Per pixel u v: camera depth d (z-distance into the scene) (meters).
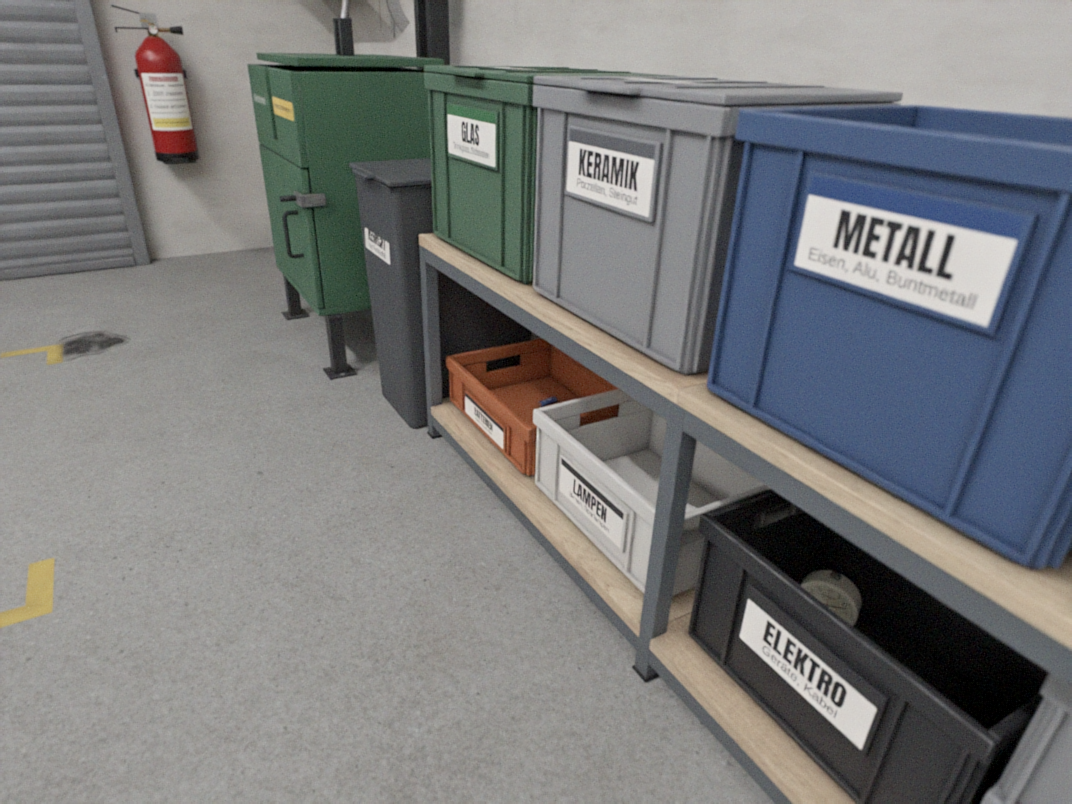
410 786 0.915
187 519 1.407
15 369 2.009
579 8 1.558
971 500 0.594
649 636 1.037
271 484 1.525
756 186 0.718
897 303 0.607
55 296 2.570
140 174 2.873
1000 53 0.863
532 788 0.917
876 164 0.602
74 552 1.310
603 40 1.510
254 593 1.225
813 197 0.656
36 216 2.696
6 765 0.927
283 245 2.169
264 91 1.941
